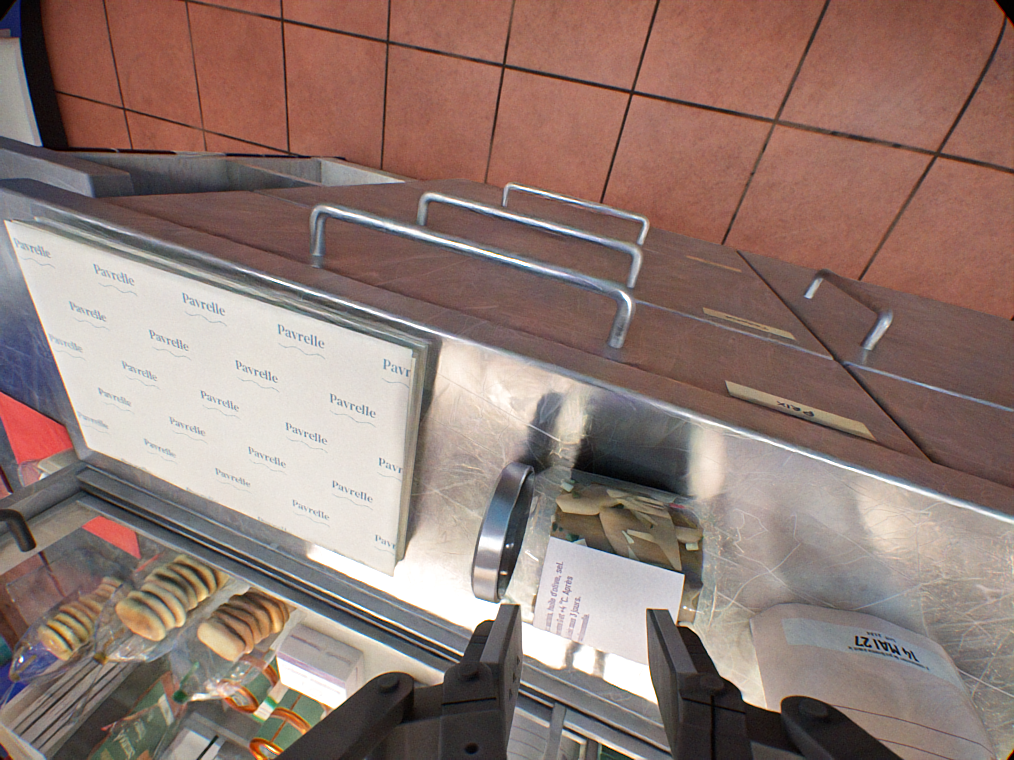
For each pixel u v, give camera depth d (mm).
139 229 284
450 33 995
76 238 278
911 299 782
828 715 88
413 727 99
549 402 241
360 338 239
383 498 289
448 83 1041
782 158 910
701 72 890
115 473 420
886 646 221
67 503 416
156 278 266
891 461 216
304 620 587
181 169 766
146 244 282
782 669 225
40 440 602
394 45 1041
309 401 272
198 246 279
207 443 323
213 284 267
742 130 910
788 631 236
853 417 276
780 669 226
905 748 184
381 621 374
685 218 1011
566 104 986
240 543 396
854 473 207
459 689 102
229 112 1243
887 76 812
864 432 259
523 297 348
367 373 248
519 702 346
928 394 345
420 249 410
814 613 241
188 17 1162
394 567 325
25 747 619
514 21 949
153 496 417
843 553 226
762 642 245
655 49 897
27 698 644
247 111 1225
